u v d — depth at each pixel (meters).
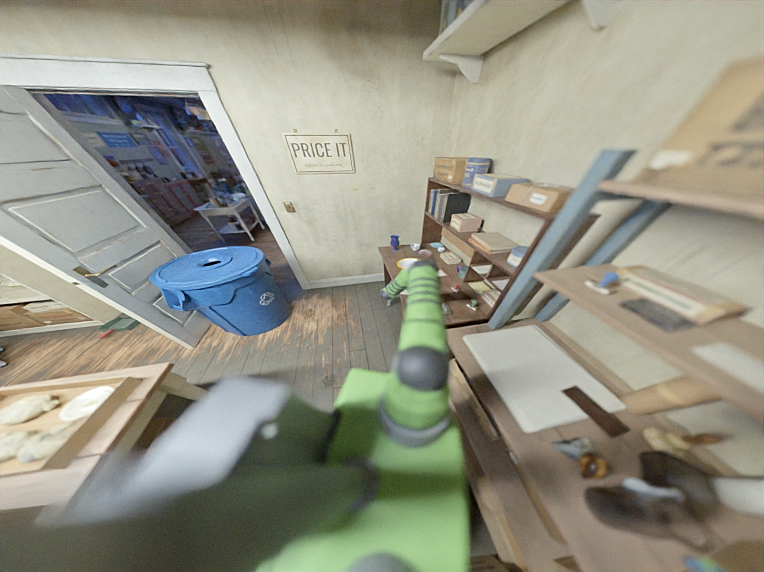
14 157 0.992
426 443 0.448
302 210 1.802
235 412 0.258
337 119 1.390
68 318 1.906
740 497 0.470
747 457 0.524
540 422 0.619
